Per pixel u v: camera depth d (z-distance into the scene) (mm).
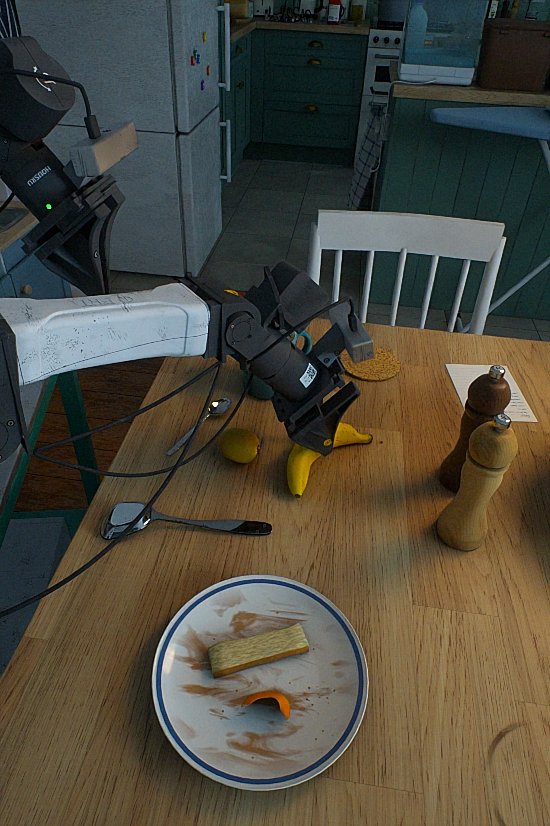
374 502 716
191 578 620
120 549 646
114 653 552
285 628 563
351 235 1175
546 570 646
